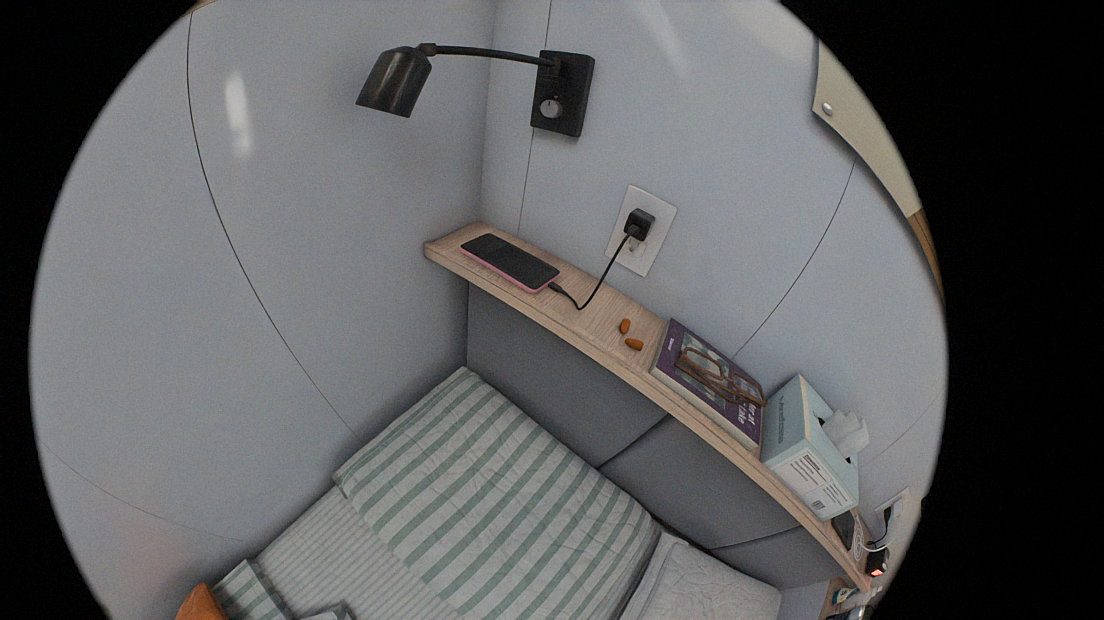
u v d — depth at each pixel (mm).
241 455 323
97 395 79
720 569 380
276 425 368
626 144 254
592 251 391
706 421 262
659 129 214
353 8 96
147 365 146
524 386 634
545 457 545
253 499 379
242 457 326
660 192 267
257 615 294
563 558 416
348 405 504
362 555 483
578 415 562
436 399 642
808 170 106
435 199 388
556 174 345
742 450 238
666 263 321
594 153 289
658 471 485
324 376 413
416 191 351
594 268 407
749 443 240
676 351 307
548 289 381
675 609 338
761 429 264
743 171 175
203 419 241
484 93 302
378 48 158
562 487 508
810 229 144
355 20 111
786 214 162
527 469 531
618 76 193
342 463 589
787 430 206
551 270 395
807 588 243
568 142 300
